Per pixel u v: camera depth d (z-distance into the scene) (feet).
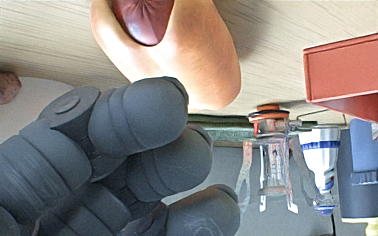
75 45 0.794
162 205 0.525
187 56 0.558
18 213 0.393
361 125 1.936
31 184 0.394
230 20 0.737
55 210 0.459
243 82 1.164
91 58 0.872
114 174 0.467
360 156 1.947
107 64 0.919
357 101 1.181
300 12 0.727
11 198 0.387
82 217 0.459
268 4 0.685
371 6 0.726
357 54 0.872
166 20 0.518
